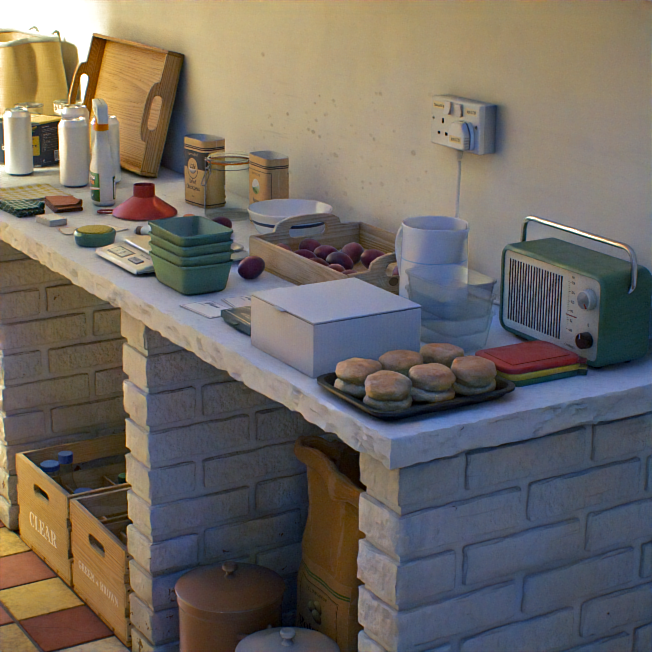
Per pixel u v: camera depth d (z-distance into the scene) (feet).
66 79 14.097
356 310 7.555
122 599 10.032
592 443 7.423
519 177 8.589
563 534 7.443
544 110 8.320
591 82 7.963
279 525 9.885
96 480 11.892
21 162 12.073
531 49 8.341
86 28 13.534
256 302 7.812
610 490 7.537
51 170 12.361
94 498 10.744
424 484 6.906
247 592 9.122
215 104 11.623
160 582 9.522
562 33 8.104
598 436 7.405
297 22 10.419
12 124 11.982
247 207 10.022
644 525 7.729
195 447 9.407
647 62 7.589
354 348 7.505
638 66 7.647
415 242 8.321
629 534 7.695
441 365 7.116
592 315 7.513
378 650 7.209
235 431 9.529
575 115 8.108
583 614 7.676
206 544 9.637
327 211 10.099
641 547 7.791
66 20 13.901
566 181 8.247
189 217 9.154
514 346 7.644
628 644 7.883
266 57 10.852
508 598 7.364
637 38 7.625
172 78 11.944
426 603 7.130
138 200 10.727
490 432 6.960
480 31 8.705
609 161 7.931
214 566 9.453
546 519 7.399
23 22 14.834
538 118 8.374
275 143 10.916
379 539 7.052
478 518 7.131
